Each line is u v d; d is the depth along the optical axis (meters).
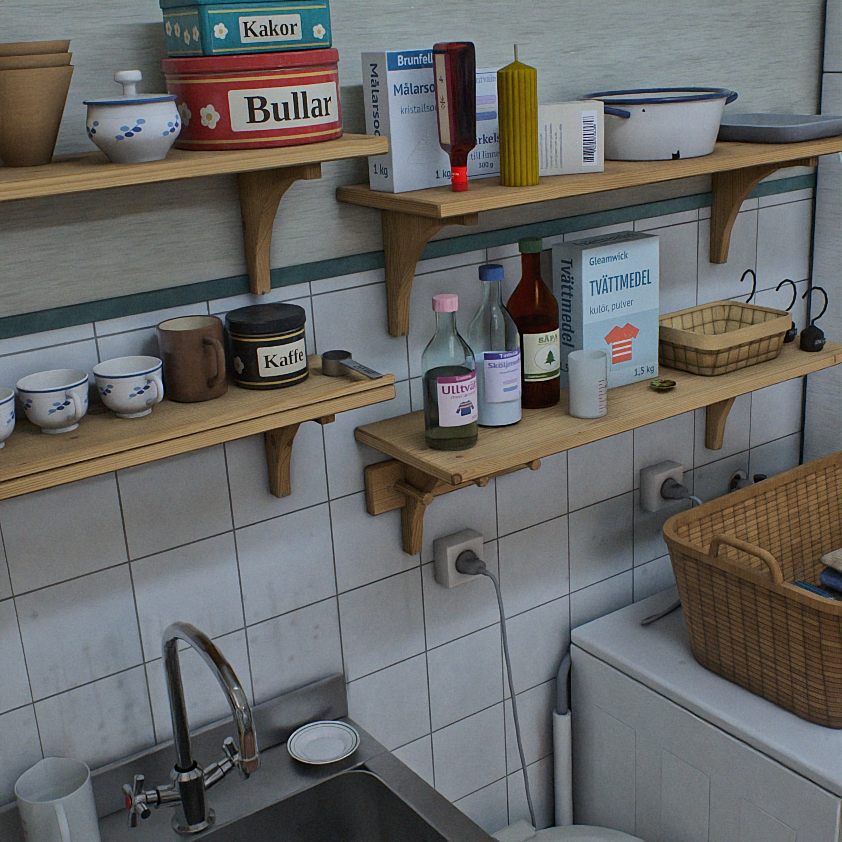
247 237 1.491
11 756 1.487
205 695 1.632
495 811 2.029
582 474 1.957
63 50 1.208
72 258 1.383
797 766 1.622
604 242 1.723
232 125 1.265
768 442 2.225
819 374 2.197
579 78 1.756
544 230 1.780
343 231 1.585
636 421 1.652
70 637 1.495
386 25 1.549
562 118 1.523
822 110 2.063
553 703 2.049
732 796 1.748
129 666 1.553
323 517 1.676
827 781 1.582
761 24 1.951
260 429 1.352
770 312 1.900
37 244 1.356
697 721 1.775
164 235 1.441
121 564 1.512
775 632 1.678
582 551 2.001
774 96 2.010
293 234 1.543
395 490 1.717
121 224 1.407
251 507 1.604
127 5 1.351
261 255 1.491
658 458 2.057
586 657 1.971
